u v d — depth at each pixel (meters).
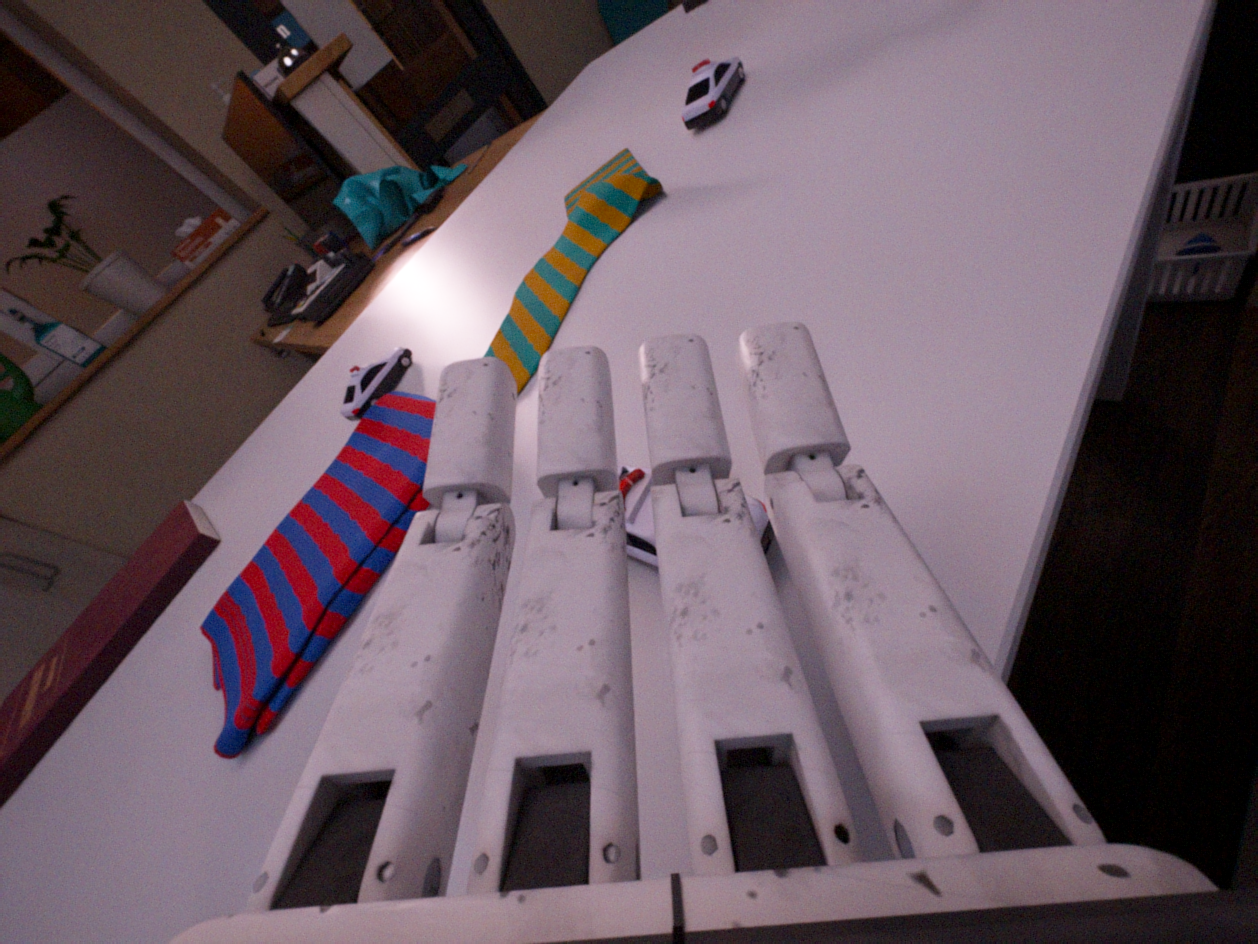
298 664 0.221
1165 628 0.614
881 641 0.053
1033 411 0.117
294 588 0.259
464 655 0.059
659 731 0.123
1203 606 0.607
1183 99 0.159
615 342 0.245
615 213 0.327
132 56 1.394
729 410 0.174
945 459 0.122
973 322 0.140
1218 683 0.566
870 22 0.297
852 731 0.054
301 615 0.235
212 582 0.369
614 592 0.062
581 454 0.080
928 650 0.051
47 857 0.262
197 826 0.205
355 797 0.053
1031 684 0.651
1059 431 0.112
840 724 0.103
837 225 0.200
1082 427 0.121
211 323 1.615
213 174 1.638
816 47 0.321
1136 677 0.603
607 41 2.452
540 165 0.576
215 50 1.507
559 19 2.256
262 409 1.752
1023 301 0.135
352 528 0.263
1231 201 0.814
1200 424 0.711
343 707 0.053
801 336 0.089
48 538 1.413
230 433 1.702
